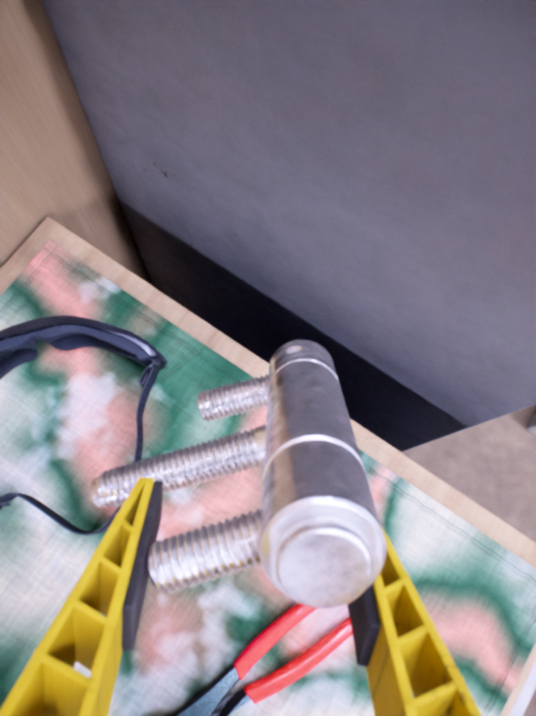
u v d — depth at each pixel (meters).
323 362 0.152
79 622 0.090
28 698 0.078
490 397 0.428
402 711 0.081
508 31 0.187
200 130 0.353
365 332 0.465
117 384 0.434
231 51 0.275
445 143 0.243
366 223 0.330
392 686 0.086
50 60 0.379
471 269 0.307
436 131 0.241
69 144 0.448
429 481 0.427
